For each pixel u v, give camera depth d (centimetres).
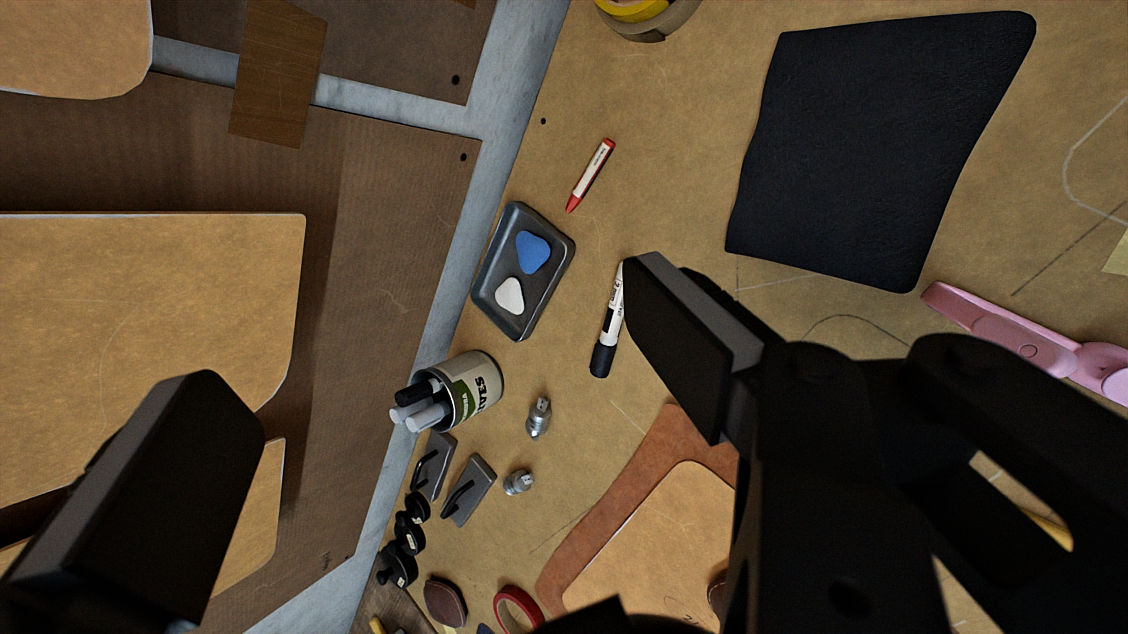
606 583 53.9
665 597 48.7
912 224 28.6
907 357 5.5
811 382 5.2
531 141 45.3
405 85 34.1
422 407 51.8
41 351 22.7
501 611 68.5
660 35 34.1
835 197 30.7
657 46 35.6
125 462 5.8
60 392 24.6
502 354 55.9
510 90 43.4
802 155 31.3
